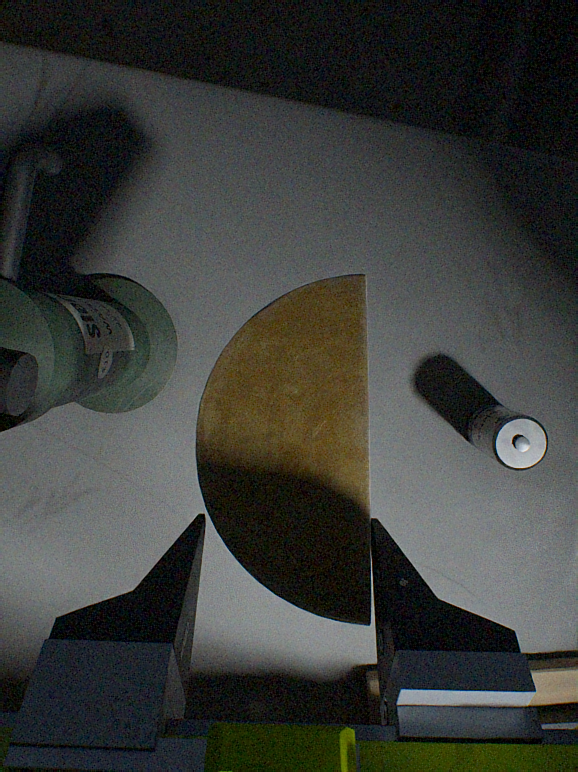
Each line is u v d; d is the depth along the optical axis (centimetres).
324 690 42.3
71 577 42.2
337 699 42.4
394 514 41.1
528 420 34.5
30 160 23.7
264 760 13.3
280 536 21.2
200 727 16.3
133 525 41.7
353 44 109.5
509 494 40.8
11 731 15.7
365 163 39.3
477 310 39.9
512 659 16.4
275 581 20.7
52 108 39.6
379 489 41.0
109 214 40.0
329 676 42.2
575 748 15.6
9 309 23.0
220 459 22.2
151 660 16.3
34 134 39.7
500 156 39.0
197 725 16.4
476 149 39.0
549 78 109.0
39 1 110.4
